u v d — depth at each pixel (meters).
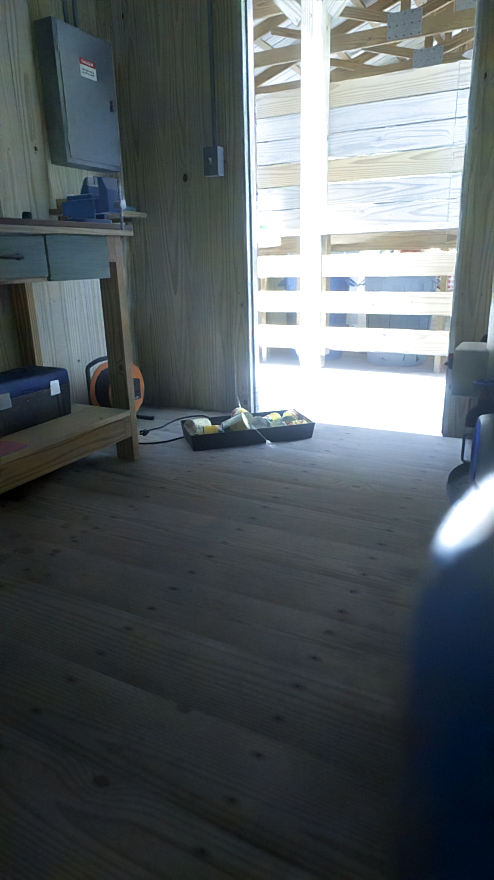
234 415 2.578
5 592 1.400
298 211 3.935
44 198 2.445
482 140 2.121
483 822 0.085
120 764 0.914
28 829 0.813
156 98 2.667
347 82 3.563
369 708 1.013
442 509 1.791
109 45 2.549
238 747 0.940
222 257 2.745
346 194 3.758
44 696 1.061
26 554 1.581
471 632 0.114
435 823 0.095
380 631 1.220
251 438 2.442
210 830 0.805
